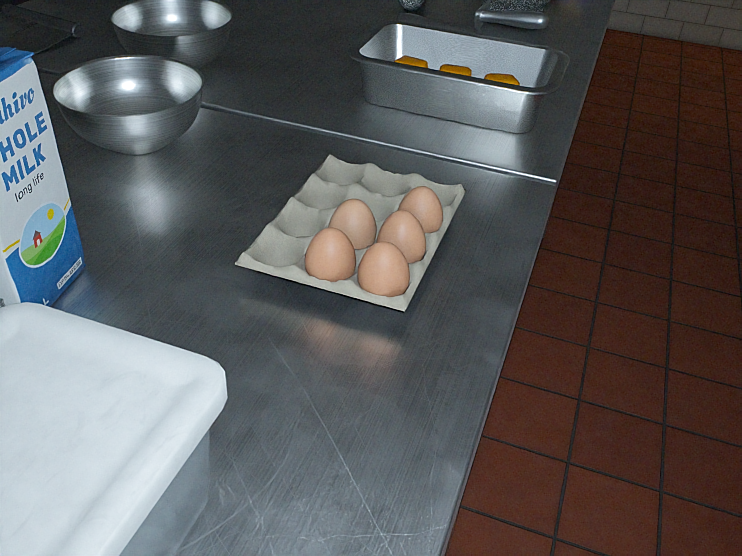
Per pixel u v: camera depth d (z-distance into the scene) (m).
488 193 0.754
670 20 3.753
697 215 2.410
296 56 1.027
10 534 0.312
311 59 1.021
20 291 0.534
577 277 2.101
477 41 0.942
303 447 0.480
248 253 0.605
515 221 0.714
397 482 0.462
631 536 1.432
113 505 0.322
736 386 1.780
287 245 0.633
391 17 1.182
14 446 0.349
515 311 0.604
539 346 1.858
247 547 0.421
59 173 0.557
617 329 1.927
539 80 0.938
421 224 0.640
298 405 0.509
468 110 0.865
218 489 0.451
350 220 0.612
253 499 0.447
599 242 2.252
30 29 1.034
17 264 0.525
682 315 1.988
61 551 0.303
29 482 0.333
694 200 2.487
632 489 1.521
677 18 3.736
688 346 1.888
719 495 1.520
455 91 0.855
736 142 2.864
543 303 1.998
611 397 1.728
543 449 1.593
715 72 3.456
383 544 0.427
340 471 0.467
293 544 0.424
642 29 3.826
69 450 0.349
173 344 0.551
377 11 1.203
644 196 2.491
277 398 0.513
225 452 0.474
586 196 2.470
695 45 3.746
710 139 2.874
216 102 0.893
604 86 3.248
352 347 0.559
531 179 0.793
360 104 0.911
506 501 1.481
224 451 0.474
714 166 2.693
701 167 2.682
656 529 1.447
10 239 0.512
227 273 0.624
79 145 0.789
